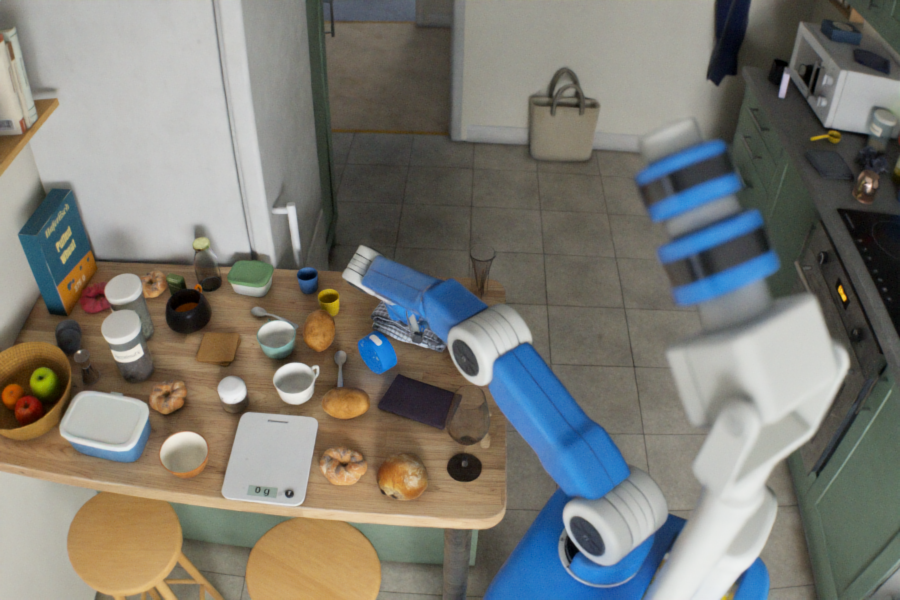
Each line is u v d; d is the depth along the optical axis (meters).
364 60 4.843
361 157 3.962
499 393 1.081
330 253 3.380
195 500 1.428
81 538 1.593
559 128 3.843
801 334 0.532
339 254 3.376
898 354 1.736
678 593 0.747
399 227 3.527
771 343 0.519
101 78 1.566
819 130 2.586
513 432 2.679
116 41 1.502
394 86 4.566
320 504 1.421
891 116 2.419
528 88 3.874
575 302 3.182
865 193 2.211
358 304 1.837
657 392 2.823
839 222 2.154
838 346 0.554
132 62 1.540
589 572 1.031
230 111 1.643
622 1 3.501
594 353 2.969
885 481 1.766
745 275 0.530
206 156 1.714
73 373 1.635
